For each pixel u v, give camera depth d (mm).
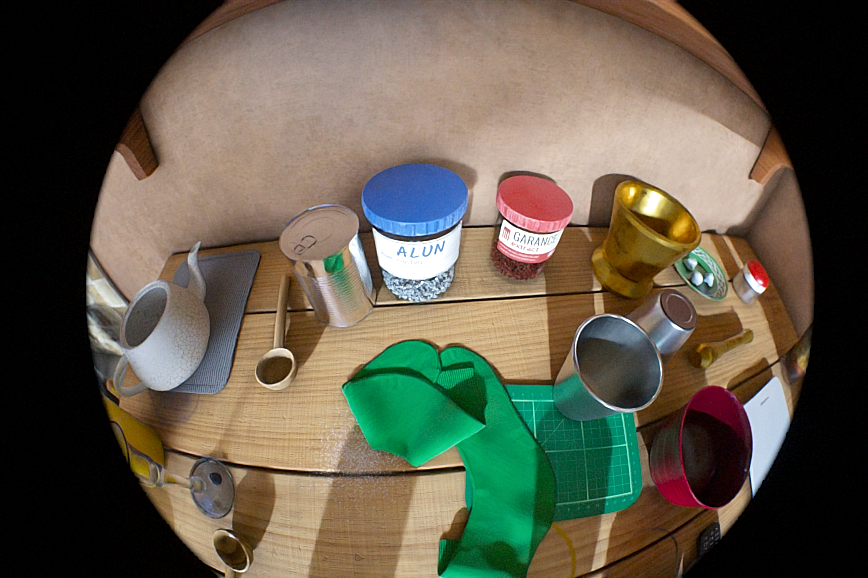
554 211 287
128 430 148
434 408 260
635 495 212
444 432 239
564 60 248
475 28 221
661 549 173
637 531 191
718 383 283
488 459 236
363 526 199
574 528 201
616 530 195
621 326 231
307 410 257
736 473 159
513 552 187
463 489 225
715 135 307
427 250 264
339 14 191
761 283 328
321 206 270
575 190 396
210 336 288
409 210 243
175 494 172
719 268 384
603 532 196
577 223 449
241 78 215
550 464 235
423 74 256
